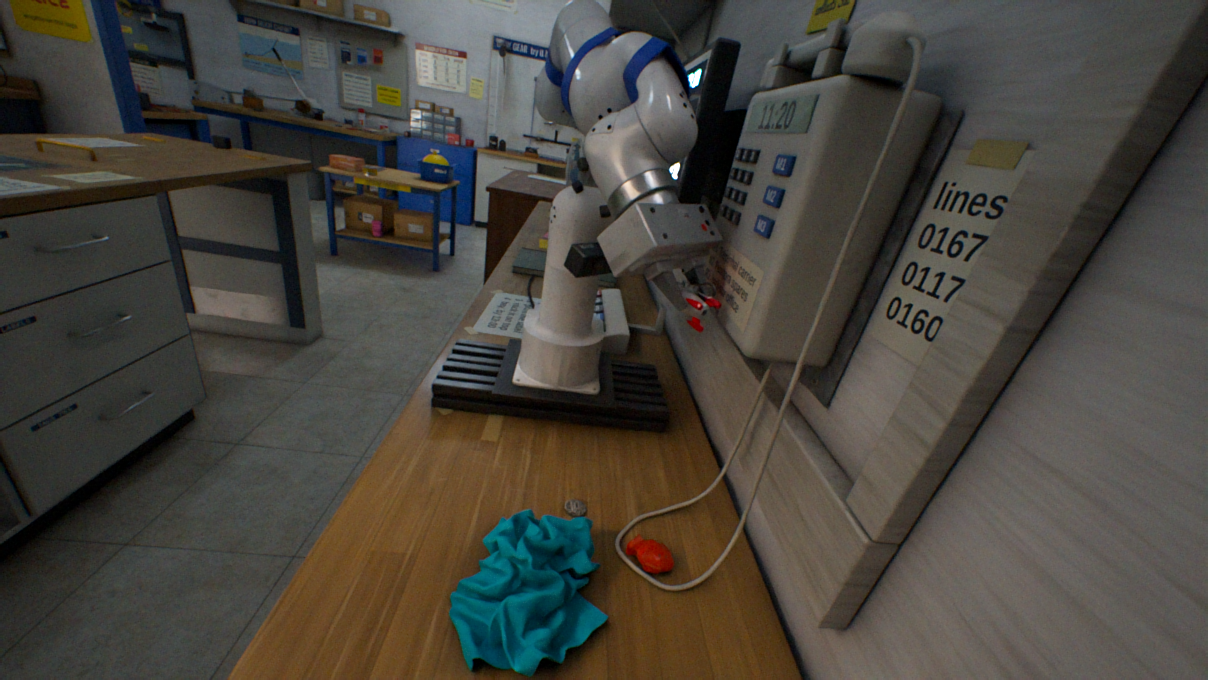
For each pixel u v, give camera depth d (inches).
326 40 191.93
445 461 21.56
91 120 112.54
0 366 41.09
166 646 42.09
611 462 23.72
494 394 24.31
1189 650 7.05
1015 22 11.54
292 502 58.61
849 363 16.10
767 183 16.48
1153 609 7.52
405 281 134.54
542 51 196.66
